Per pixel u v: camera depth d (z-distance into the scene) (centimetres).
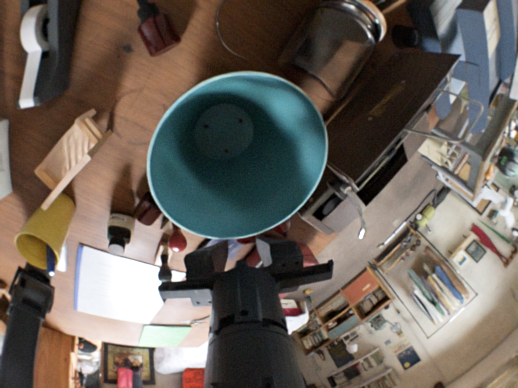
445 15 20.9
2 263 21.0
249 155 30.1
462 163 233.7
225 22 18.6
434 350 194.0
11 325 10.3
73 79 15.2
